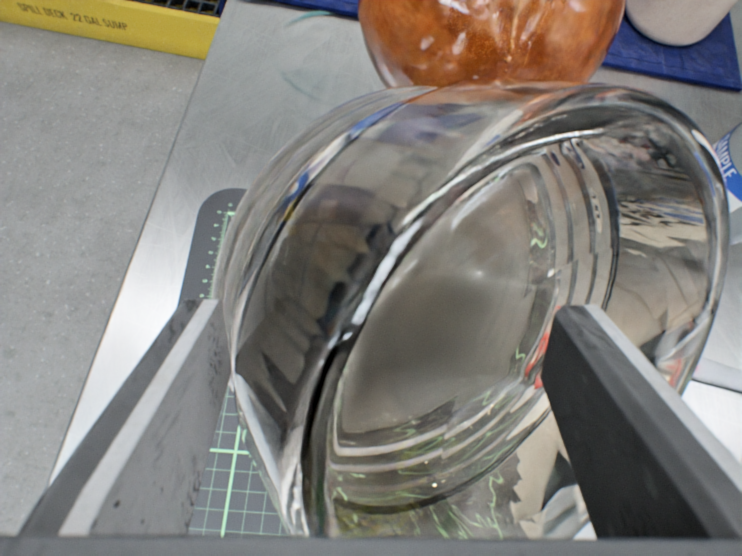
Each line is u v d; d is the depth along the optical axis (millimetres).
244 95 371
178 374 80
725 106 413
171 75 1483
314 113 371
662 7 397
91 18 1429
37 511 55
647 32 418
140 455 66
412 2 249
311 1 407
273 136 360
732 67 425
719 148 324
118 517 60
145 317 303
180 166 344
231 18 398
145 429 68
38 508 56
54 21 1462
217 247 321
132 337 297
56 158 1344
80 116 1400
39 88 1423
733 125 406
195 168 344
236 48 387
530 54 248
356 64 392
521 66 252
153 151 1380
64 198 1303
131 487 64
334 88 381
